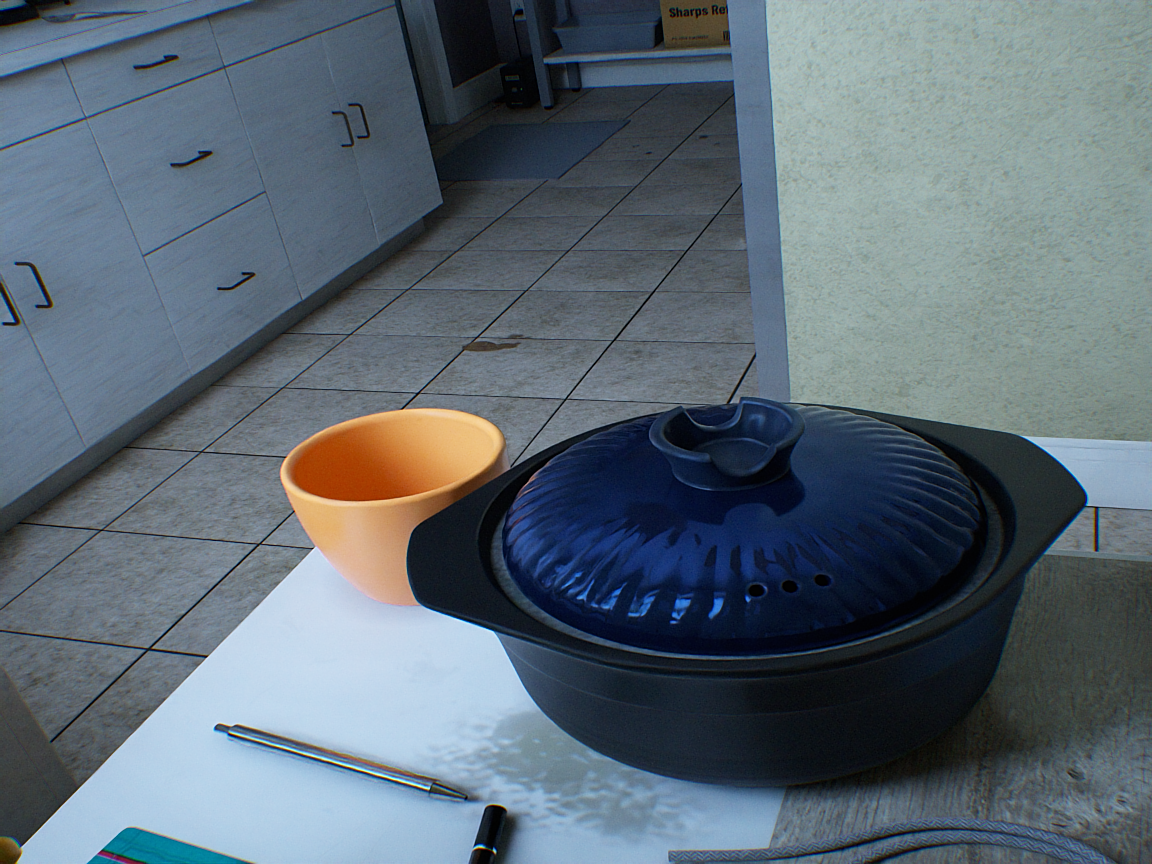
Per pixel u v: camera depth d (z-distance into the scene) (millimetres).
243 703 640
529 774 567
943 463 550
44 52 2090
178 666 1791
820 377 1909
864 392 1903
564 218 3561
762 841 516
